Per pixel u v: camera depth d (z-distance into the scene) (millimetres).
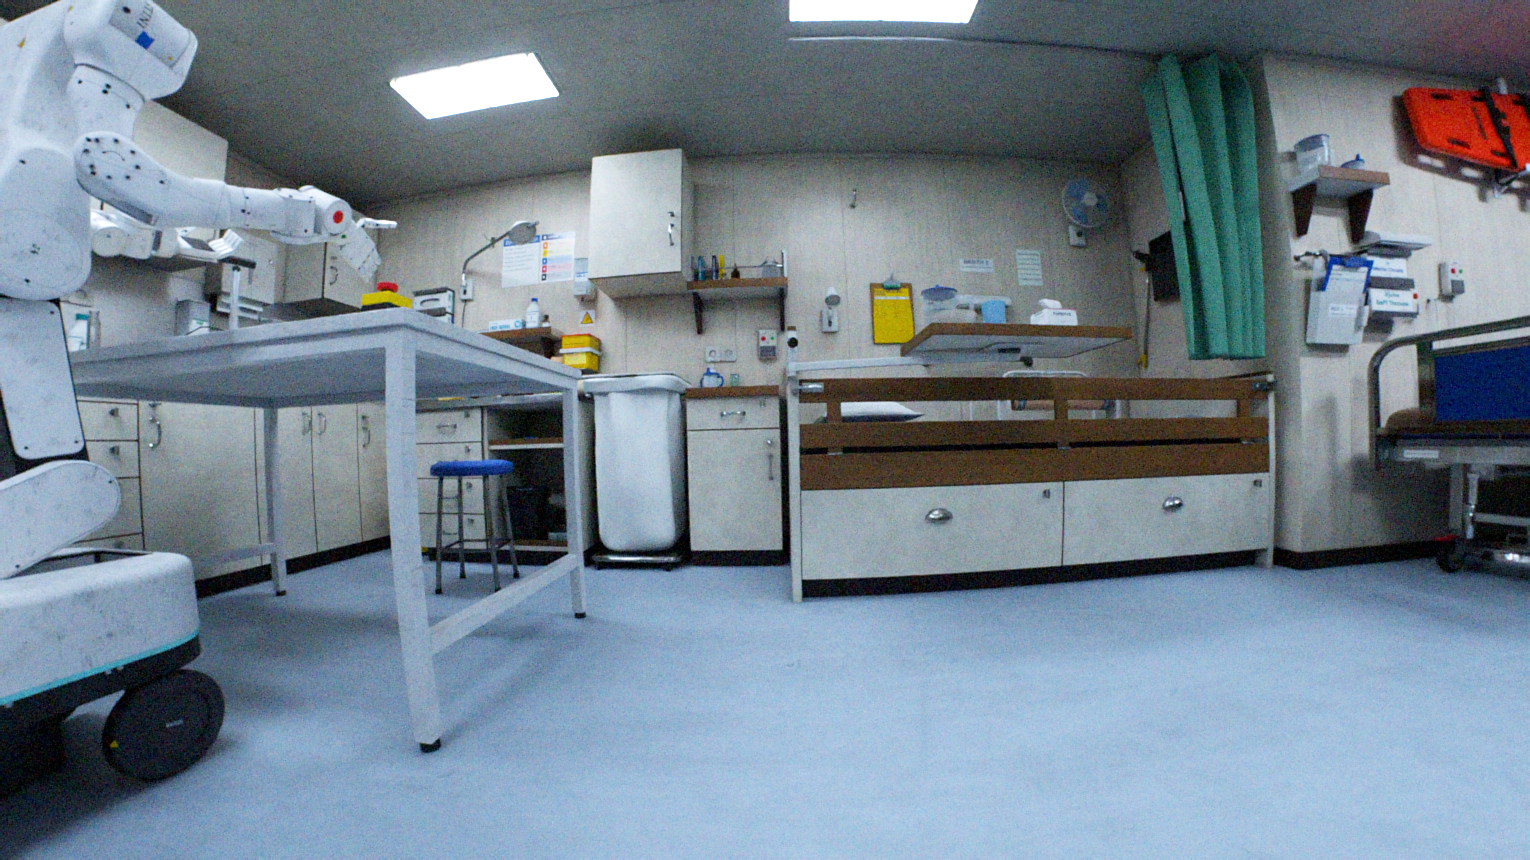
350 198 2689
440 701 996
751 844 628
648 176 2344
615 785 757
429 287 2780
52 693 497
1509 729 611
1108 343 1379
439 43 1639
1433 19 1316
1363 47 1494
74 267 609
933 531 1754
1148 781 669
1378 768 595
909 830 638
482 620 1016
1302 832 515
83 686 532
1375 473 1599
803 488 1772
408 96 1886
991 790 706
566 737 896
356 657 1182
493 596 1110
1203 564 1765
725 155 2689
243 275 2065
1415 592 1257
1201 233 1663
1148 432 1715
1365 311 1509
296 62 1593
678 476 2449
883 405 1971
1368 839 481
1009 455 1739
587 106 2154
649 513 2294
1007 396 1738
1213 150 1654
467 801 686
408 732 862
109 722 573
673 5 1594
